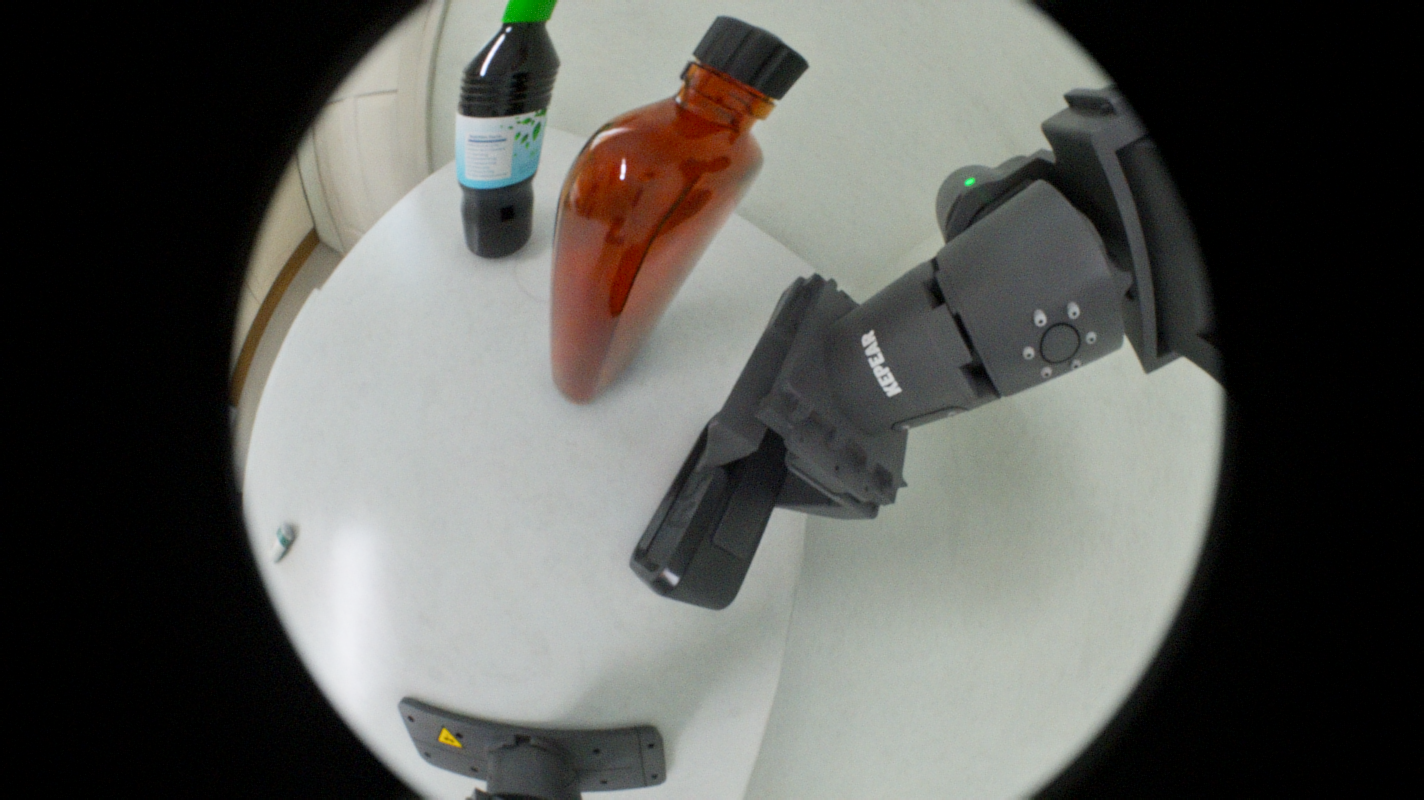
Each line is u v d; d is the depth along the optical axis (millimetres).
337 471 71
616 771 86
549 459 168
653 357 233
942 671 144
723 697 159
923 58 135
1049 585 106
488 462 145
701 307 278
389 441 106
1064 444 140
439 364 140
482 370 158
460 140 79
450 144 260
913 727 123
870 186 327
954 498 227
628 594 163
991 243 52
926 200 313
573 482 172
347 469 78
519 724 81
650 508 193
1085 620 58
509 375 168
